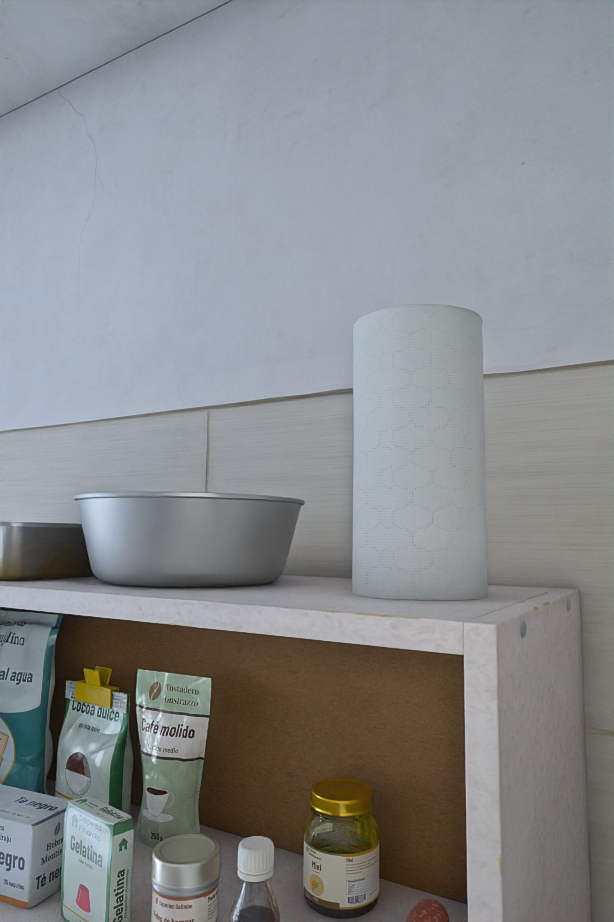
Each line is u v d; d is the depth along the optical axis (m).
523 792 0.376
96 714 0.811
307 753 0.718
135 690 0.854
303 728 0.723
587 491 0.609
